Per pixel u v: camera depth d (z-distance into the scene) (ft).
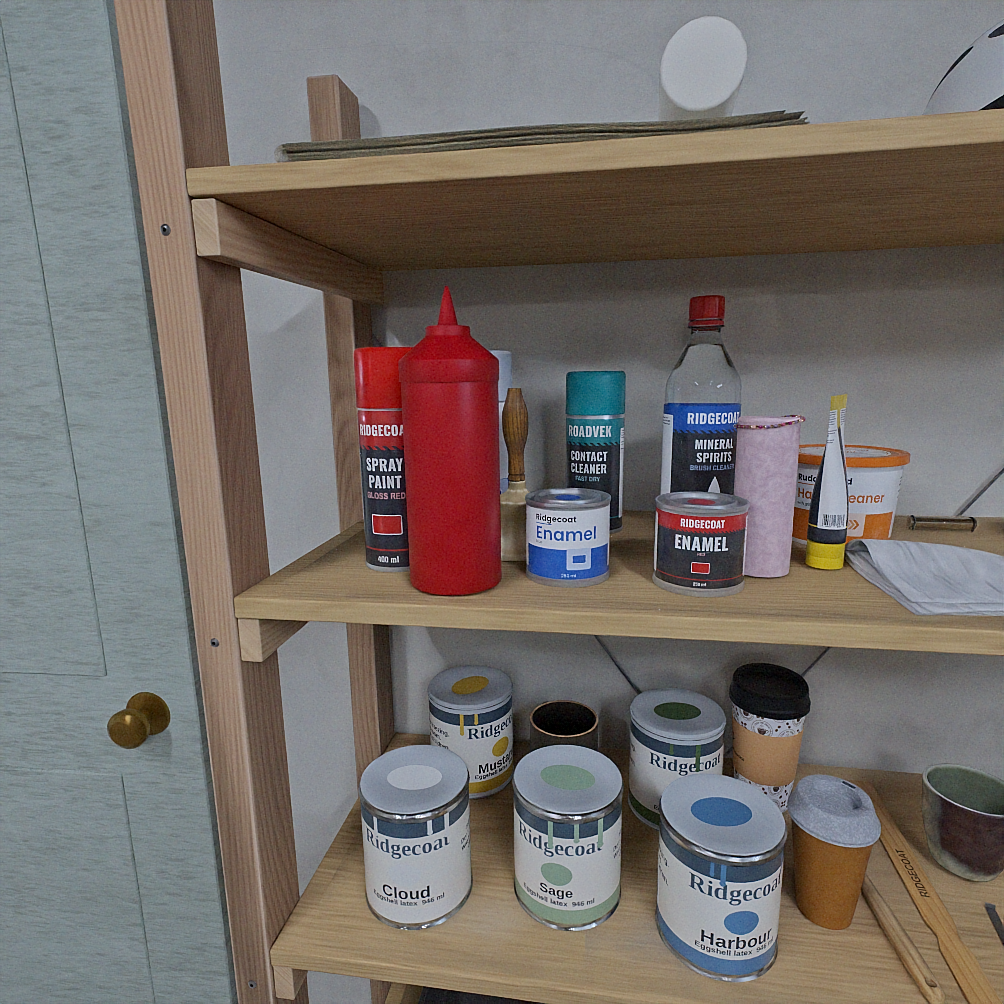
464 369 1.531
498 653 2.923
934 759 2.710
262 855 1.865
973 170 1.391
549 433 2.678
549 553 1.712
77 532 2.537
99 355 2.386
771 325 2.459
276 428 2.864
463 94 2.461
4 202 2.295
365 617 1.632
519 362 2.637
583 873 1.913
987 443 2.428
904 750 2.722
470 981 1.816
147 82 1.439
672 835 1.814
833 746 2.766
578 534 1.686
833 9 2.224
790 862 2.211
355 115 2.453
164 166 1.472
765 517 1.718
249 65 2.562
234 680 1.732
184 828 2.790
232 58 2.567
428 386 1.542
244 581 1.742
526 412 1.959
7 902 2.980
